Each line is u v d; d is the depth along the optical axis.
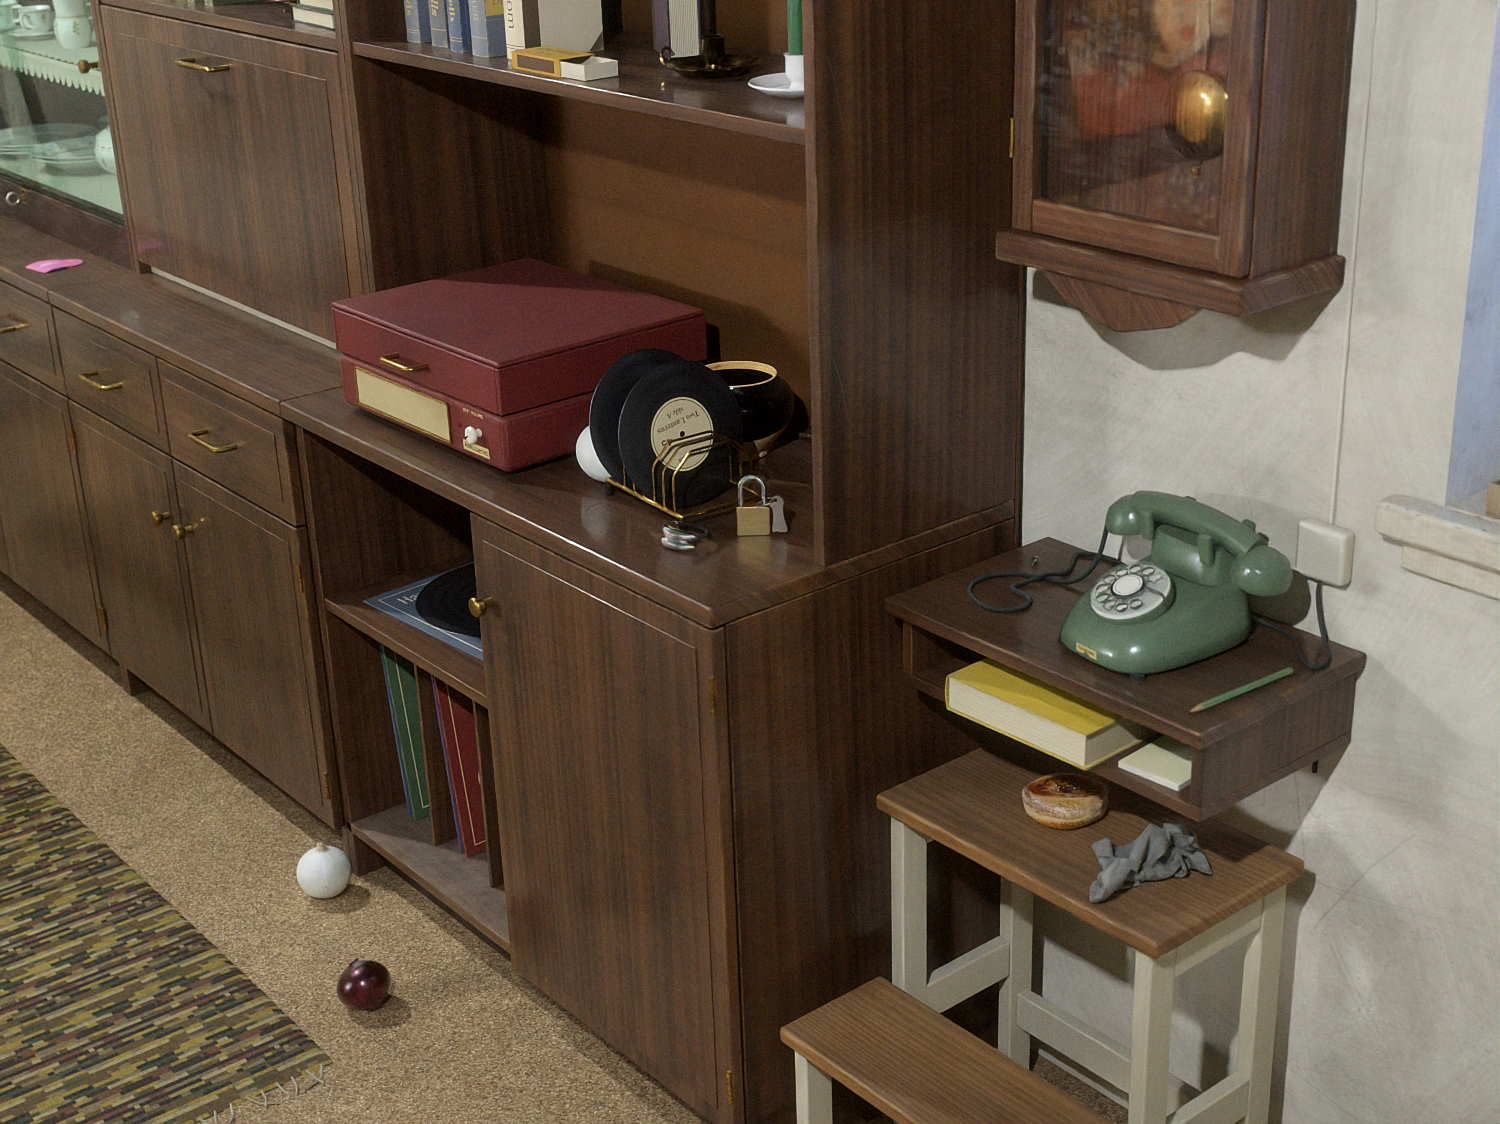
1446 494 1.992
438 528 3.096
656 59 2.542
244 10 3.118
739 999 2.374
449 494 2.556
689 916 2.376
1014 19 2.209
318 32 2.868
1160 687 2.058
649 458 2.400
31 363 3.681
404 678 3.097
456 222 2.965
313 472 2.930
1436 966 2.158
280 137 3.012
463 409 2.579
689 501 2.436
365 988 2.815
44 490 3.814
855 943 2.476
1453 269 1.917
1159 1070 2.151
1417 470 2.009
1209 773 2.009
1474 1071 2.156
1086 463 2.361
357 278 2.944
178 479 3.271
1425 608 2.046
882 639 2.353
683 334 2.667
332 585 3.004
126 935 3.046
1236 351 2.145
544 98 2.988
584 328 2.616
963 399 2.326
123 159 3.503
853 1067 2.290
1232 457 2.188
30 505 3.904
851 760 2.378
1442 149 1.893
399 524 3.049
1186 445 2.235
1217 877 2.167
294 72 2.925
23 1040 2.810
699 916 2.358
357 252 2.923
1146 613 2.082
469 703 3.000
